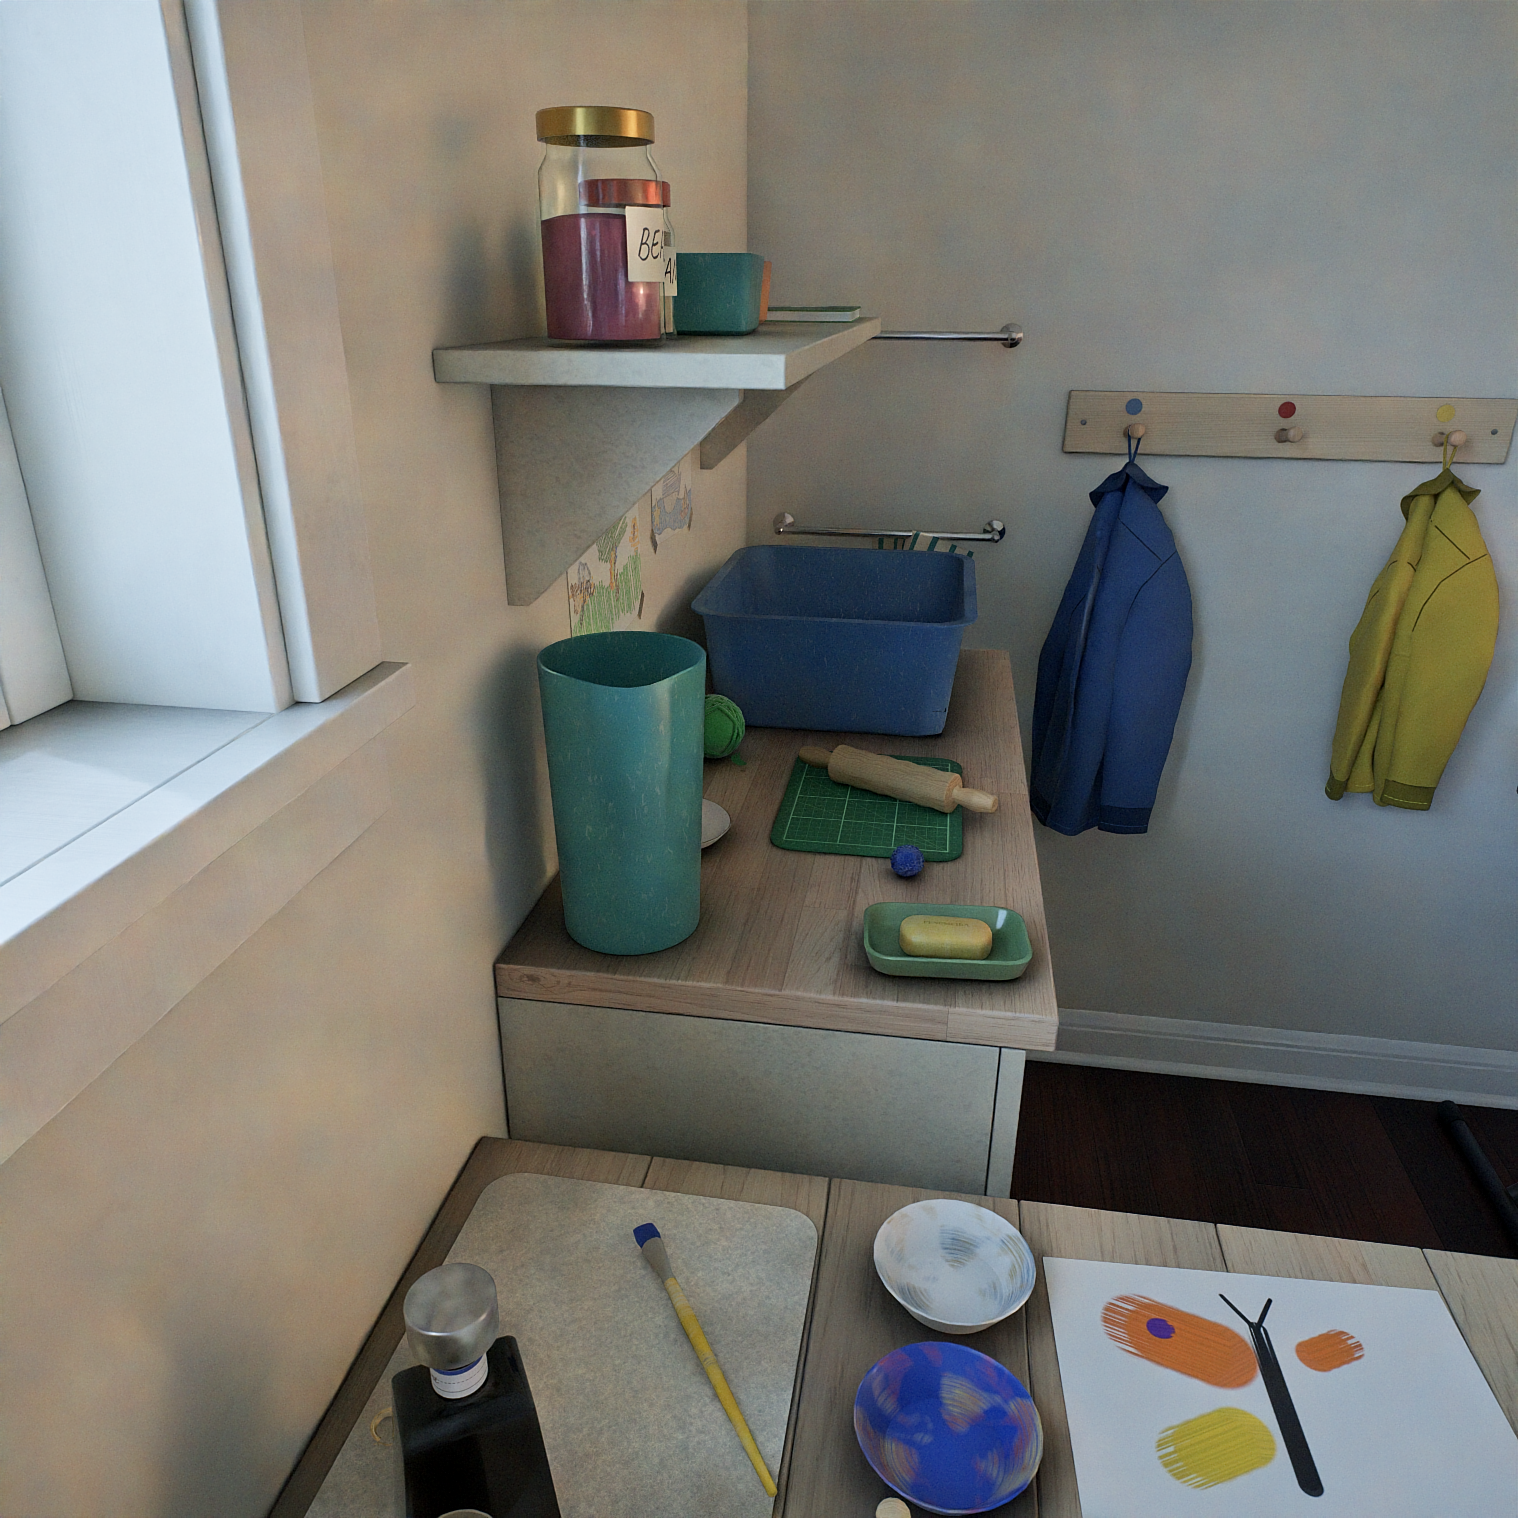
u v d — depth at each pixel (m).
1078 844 1.996
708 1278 0.743
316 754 0.546
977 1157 0.868
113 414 0.519
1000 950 0.886
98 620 0.561
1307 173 1.569
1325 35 1.507
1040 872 2.027
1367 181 1.561
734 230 1.615
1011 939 0.894
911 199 1.658
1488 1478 0.624
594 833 0.838
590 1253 0.762
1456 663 1.653
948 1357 0.667
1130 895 2.016
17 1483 0.428
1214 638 1.825
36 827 0.444
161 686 0.570
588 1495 0.610
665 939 0.886
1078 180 1.615
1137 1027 2.104
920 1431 0.644
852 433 1.795
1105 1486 0.618
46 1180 0.432
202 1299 0.536
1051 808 1.856
